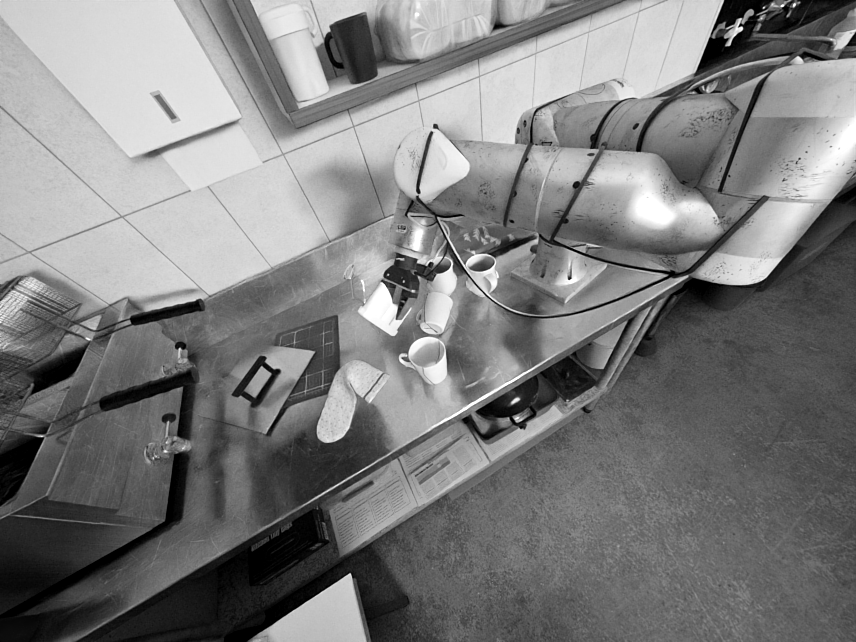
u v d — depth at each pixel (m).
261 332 0.988
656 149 0.354
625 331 0.968
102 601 0.570
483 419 1.144
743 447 1.246
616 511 1.197
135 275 0.807
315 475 0.638
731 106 0.292
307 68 0.562
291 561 1.040
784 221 0.267
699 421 1.340
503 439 1.215
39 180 0.626
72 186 0.652
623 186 0.304
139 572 0.589
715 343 1.555
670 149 0.340
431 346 0.714
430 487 1.152
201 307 0.747
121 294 0.820
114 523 0.556
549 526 1.211
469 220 0.556
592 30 0.943
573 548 1.152
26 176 0.615
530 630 1.039
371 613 0.833
